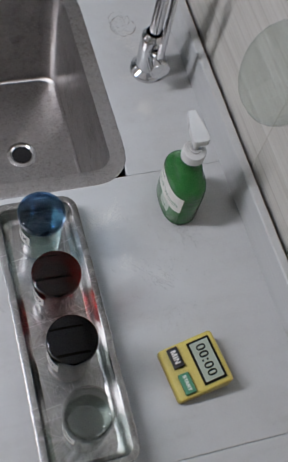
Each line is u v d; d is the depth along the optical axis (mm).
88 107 1115
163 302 940
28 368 843
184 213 967
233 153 1005
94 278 909
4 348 881
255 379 909
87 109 1124
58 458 827
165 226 995
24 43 1241
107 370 877
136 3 1186
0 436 833
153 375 892
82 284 930
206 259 980
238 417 883
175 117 1088
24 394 858
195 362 883
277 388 908
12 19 1188
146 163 1040
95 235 972
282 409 896
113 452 839
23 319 896
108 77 1105
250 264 986
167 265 967
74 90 1189
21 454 827
